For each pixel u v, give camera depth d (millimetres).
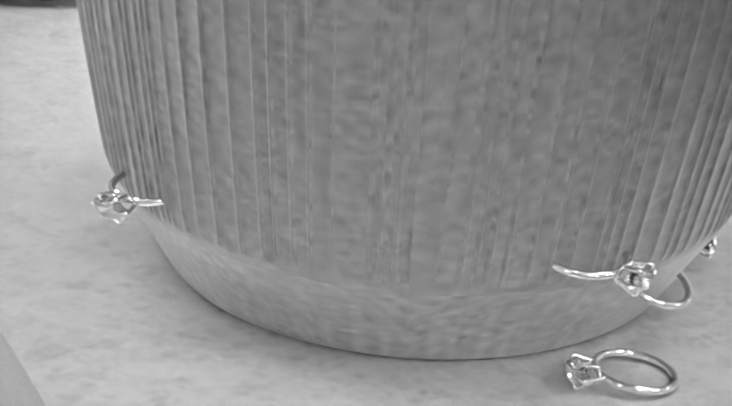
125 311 434
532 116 365
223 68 374
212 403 396
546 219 383
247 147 382
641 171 384
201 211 401
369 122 367
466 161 371
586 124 371
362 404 399
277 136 377
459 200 377
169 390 400
